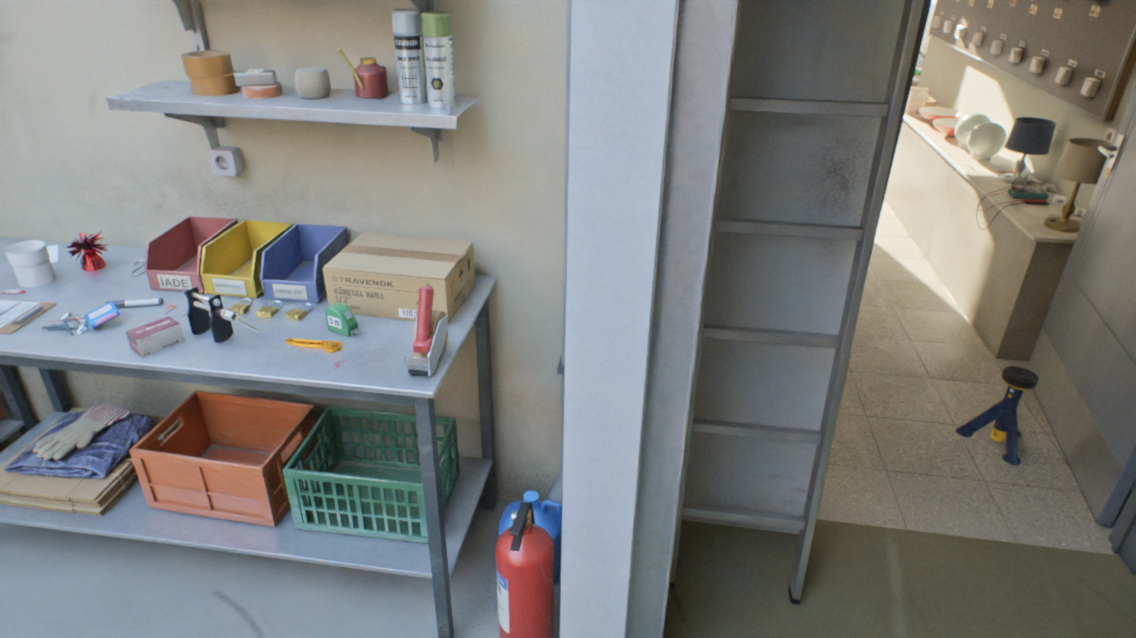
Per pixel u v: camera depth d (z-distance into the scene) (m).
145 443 2.080
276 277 1.986
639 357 1.335
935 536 2.374
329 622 2.062
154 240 1.979
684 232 1.254
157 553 2.278
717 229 1.737
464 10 1.765
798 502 2.313
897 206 4.911
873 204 1.644
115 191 2.161
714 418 2.212
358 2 1.795
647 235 1.220
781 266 1.948
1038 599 2.162
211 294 1.970
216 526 2.081
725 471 2.300
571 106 1.138
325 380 1.614
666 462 1.495
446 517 2.120
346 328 1.765
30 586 2.166
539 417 2.314
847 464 2.681
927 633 2.053
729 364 2.115
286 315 1.850
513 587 1.837
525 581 1.819
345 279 1.831
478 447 2.412
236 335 1.781
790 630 2.055
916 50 1.655
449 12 1.772
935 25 5.177
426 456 1.691
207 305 1.730
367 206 2.055
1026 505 2.506
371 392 1.632
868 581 2.210
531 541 1.818
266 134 1.999
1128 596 2.177
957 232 3.882
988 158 3.986
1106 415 2.462
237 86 1.820
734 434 1.945
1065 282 2.945
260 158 2.036
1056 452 2.757
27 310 1.872
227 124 2.003
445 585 1.895
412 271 1.810
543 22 1.750
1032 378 2.642
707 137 1.172
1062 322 2.915
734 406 2.181
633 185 1.183
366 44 1.840
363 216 2.072
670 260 1.282
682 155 1.191
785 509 2.335
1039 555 2.310
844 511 2.468
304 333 1.793
